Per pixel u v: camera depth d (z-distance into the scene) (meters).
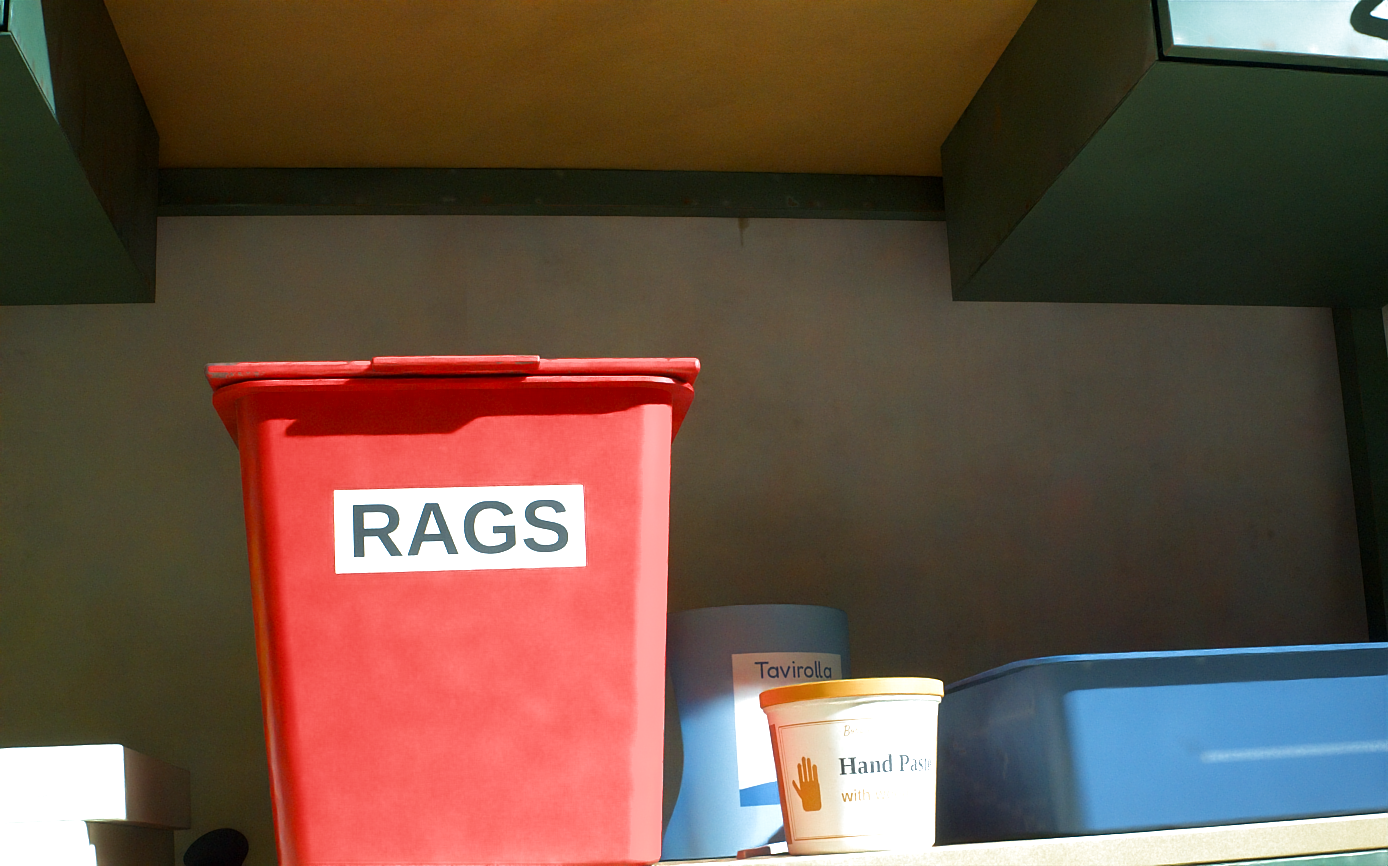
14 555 1.542
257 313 1.627
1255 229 1.468
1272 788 1.170
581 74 1.434
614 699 1.037
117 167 1.289
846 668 1.451
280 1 1.263
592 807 1.028
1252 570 1.818
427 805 1.007
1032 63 1.372
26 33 1.000
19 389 1.566
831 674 1.422
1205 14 1.122
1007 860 1.005
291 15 1.287
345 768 0.998
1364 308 1.797
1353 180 1.362
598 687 1.036
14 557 1.542
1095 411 1.806
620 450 1.051
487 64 1.401
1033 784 1.174
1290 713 1.177
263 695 1.003
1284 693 1.176
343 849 0.993
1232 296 1.657
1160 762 1.149
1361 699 1.192
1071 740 1.136
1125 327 1.830
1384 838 1.061
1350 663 1.191
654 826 1.044
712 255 1.739
